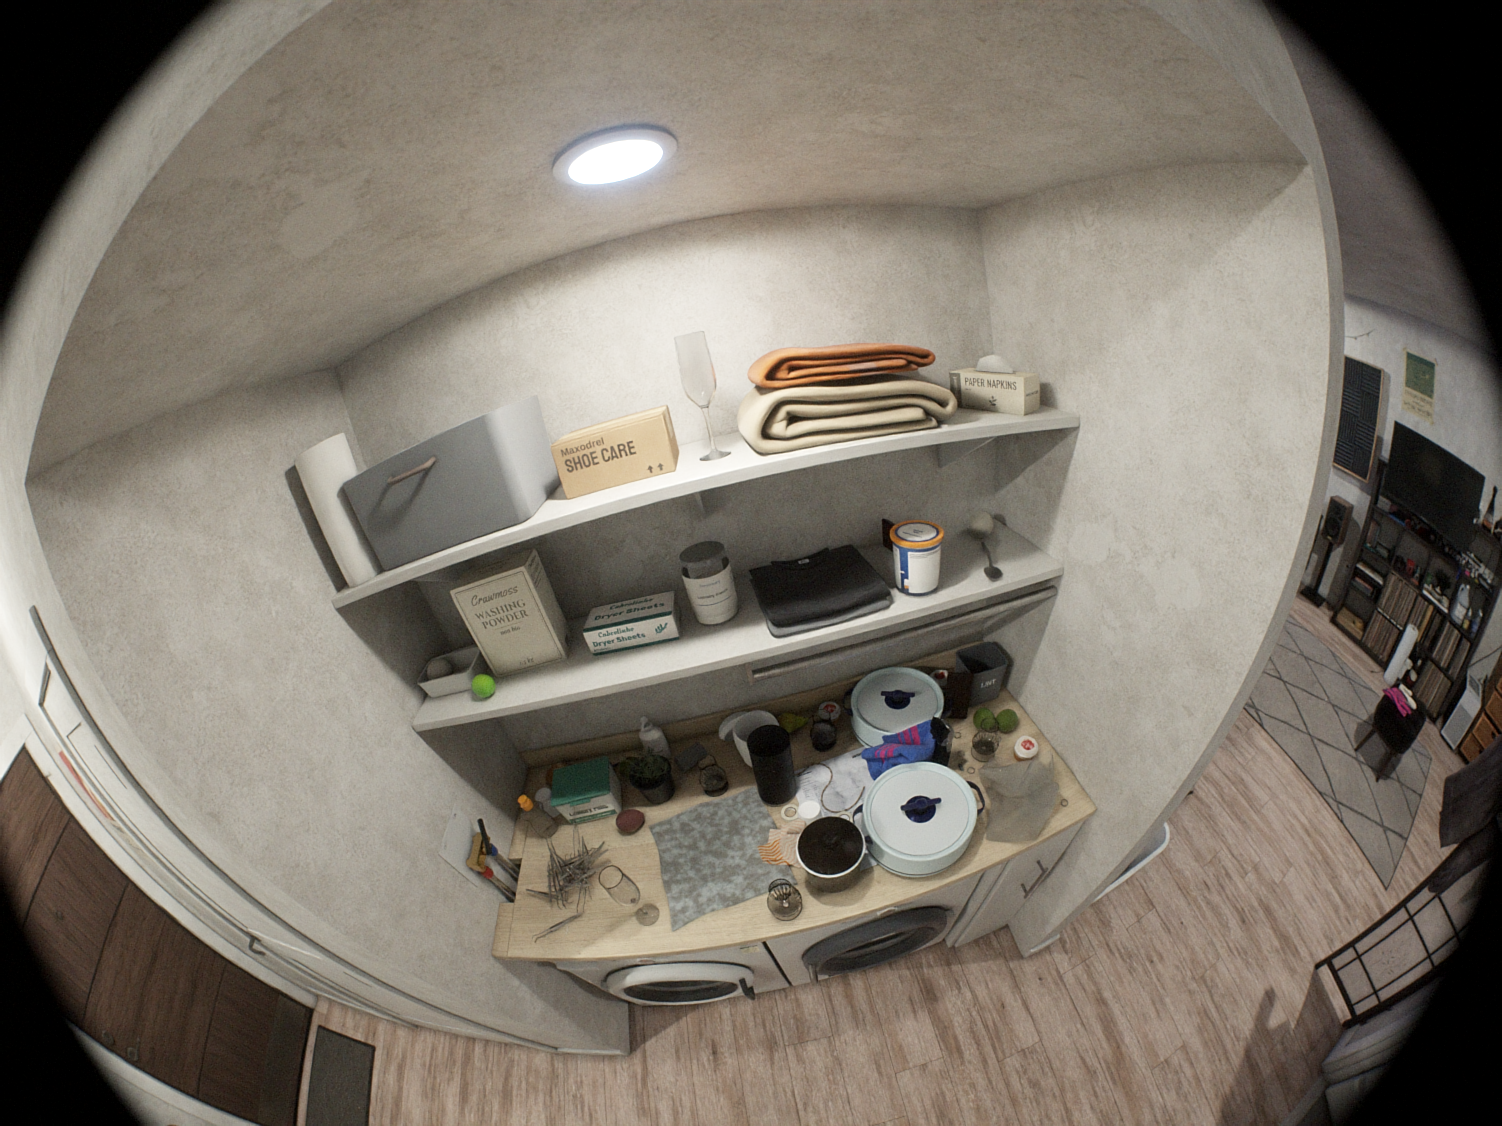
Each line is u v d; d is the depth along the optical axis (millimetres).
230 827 301
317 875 434
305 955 586
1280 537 313
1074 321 604
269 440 497
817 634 853
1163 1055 539
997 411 759
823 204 690
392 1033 1030
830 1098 902
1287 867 756
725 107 287
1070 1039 801
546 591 910
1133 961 925
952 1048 953
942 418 704
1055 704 981
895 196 642
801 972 1179
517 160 287
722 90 252
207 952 563
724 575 900
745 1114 890
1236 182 150
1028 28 103
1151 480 556
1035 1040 859
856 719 1167
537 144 271
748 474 680
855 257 763
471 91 150
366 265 345
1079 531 789
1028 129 285
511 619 866
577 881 963
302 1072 616
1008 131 305
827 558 1035
